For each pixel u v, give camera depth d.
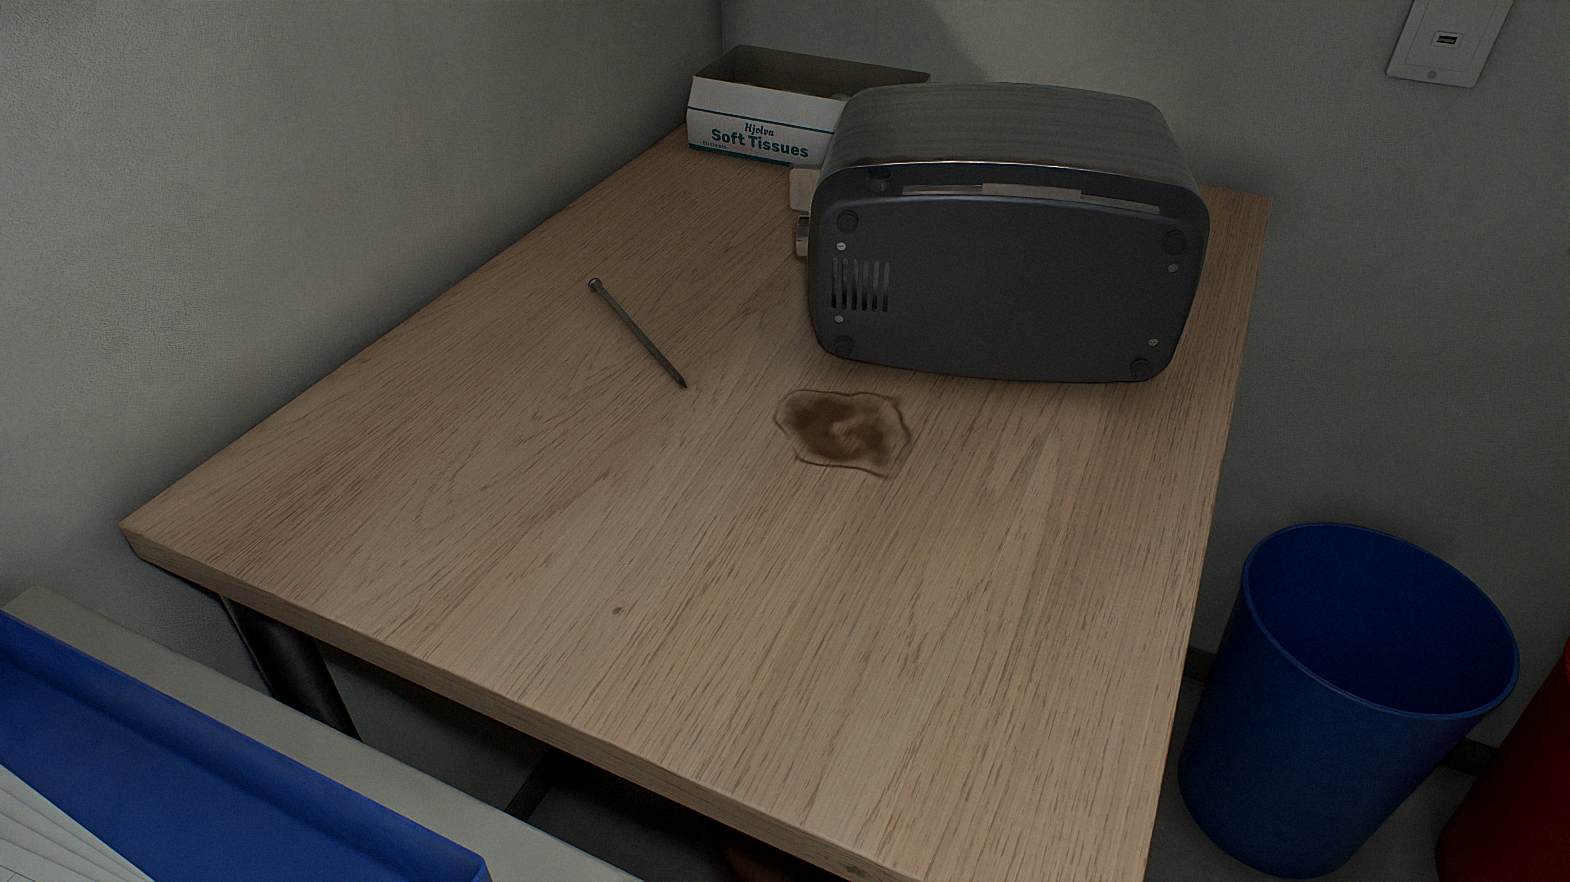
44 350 0.535
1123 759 0.473
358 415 0.672
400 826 0.384
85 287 0.546
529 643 0.524
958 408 0.685
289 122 0.635
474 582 0.556
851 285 0.663
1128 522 0.599
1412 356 0.997
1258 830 1.123
